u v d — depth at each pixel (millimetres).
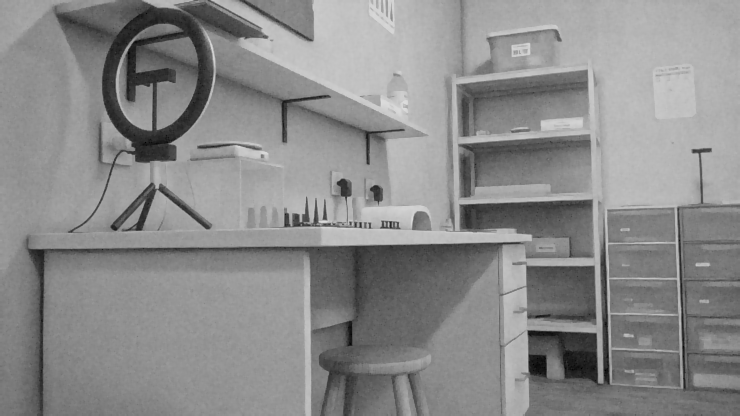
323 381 2168
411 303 2255
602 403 2861
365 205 2547
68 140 1237
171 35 1341
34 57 1171
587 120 3710
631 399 2921
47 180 1189
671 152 3521
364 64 2589
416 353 1661
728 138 3411
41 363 1162
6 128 1114
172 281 1032
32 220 1157
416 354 1646
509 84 3739
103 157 1306
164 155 1149
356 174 2478
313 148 2163
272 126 1928
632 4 3640
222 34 1376
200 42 1128
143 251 1059
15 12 1137
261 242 944
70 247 1099
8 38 1123
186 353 1013
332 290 2166
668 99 3539
